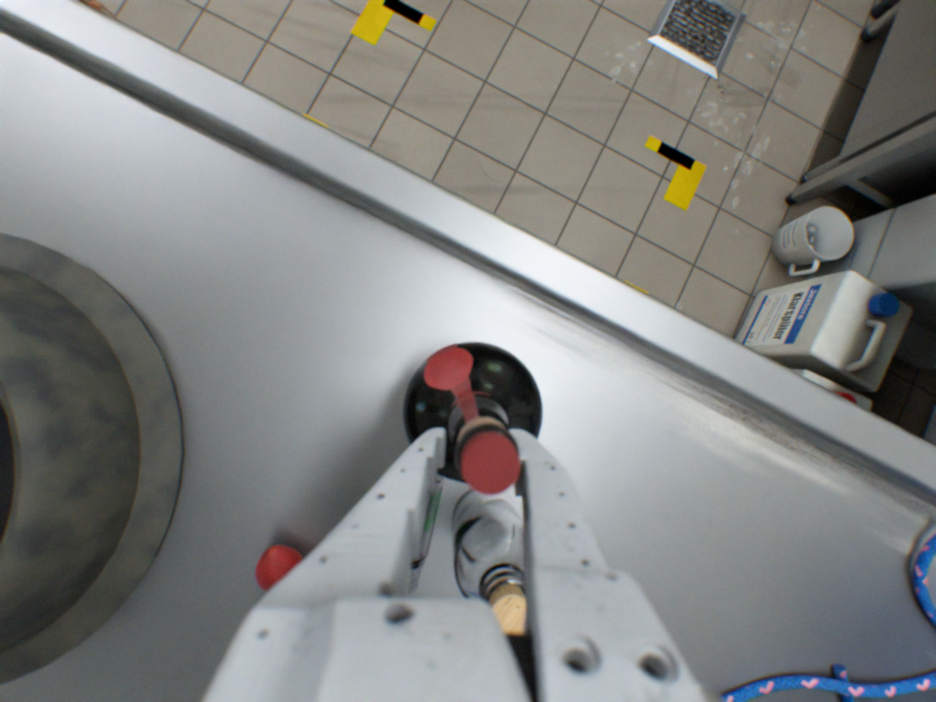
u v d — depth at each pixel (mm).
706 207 1212
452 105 1168
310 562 77
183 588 230
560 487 100
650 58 1225
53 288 222
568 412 253
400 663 50
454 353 169
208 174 244
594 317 241
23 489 172
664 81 1225
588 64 1208
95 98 241
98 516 200
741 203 1222
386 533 85
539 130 1184
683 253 1198
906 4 1109
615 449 254
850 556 263
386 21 1166
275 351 241
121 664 225
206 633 229
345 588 70
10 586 172
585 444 253
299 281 245
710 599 254
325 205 248
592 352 256
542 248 239
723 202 1218
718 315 1196
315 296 245
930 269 880
